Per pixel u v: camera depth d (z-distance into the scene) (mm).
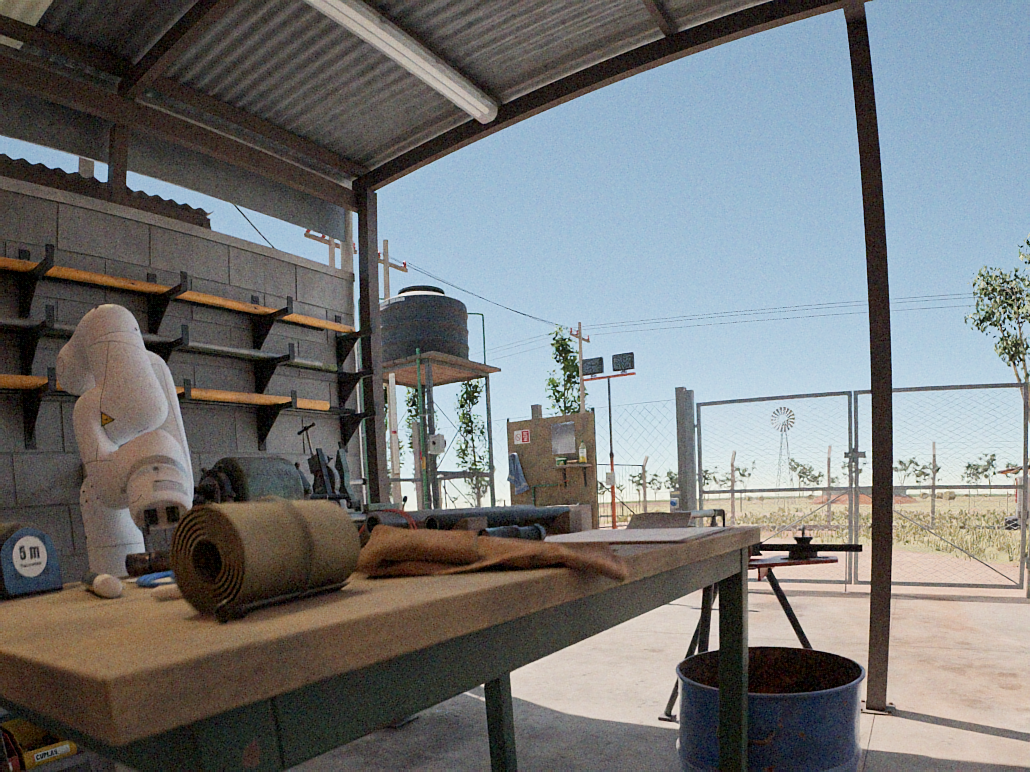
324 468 2918
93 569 800
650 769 2099
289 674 261
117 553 804
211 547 324
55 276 1919
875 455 2363
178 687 215
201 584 314
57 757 1904
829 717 1157
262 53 2202
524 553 472
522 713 2725
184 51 2053
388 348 6180
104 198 2239
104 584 423
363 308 3355
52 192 1906
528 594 426
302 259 3019
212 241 2569
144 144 2308
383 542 466
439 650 369
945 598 5176
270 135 2693
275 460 2409
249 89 2402
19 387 1838
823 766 1170
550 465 6749
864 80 2090
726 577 907
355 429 3345
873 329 2278
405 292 6258
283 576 334
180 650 231
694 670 1450
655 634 4233
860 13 1997
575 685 3120
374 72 2472
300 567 345
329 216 3302
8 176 1873
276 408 2827
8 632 293
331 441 3323
